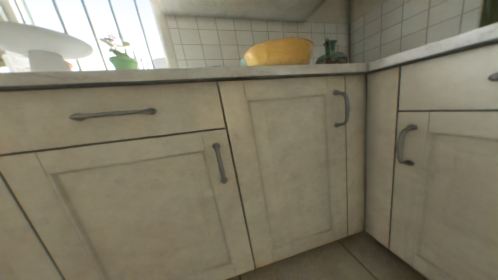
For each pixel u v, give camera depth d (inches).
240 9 30.49
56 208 12.42
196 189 15.24
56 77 10.31
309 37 38.50
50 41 11.50
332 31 39.82
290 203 18.59
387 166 17.87
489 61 10.18
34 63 11.96
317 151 18.21
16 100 10.64
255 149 16.08
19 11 30.81
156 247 15.25
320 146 18.33
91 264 13.92
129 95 12.28
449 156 12.98
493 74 10.05
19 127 10.93
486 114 10.73
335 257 22.58
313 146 17.91
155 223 14.78
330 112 17.58
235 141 15.29
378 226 20.69
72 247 13.26
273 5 30.22
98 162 12.59
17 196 11.63
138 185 13.75
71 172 12.49
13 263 12.36
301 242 20.22
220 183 15.70
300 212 19.27
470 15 23.07
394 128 16.34
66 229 12.88
